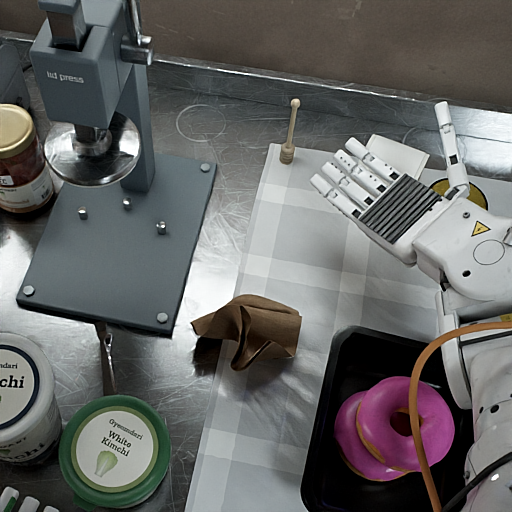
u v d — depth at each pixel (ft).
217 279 2.739
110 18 1.876
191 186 2.929
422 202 2.239
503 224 1.895
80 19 1.785
